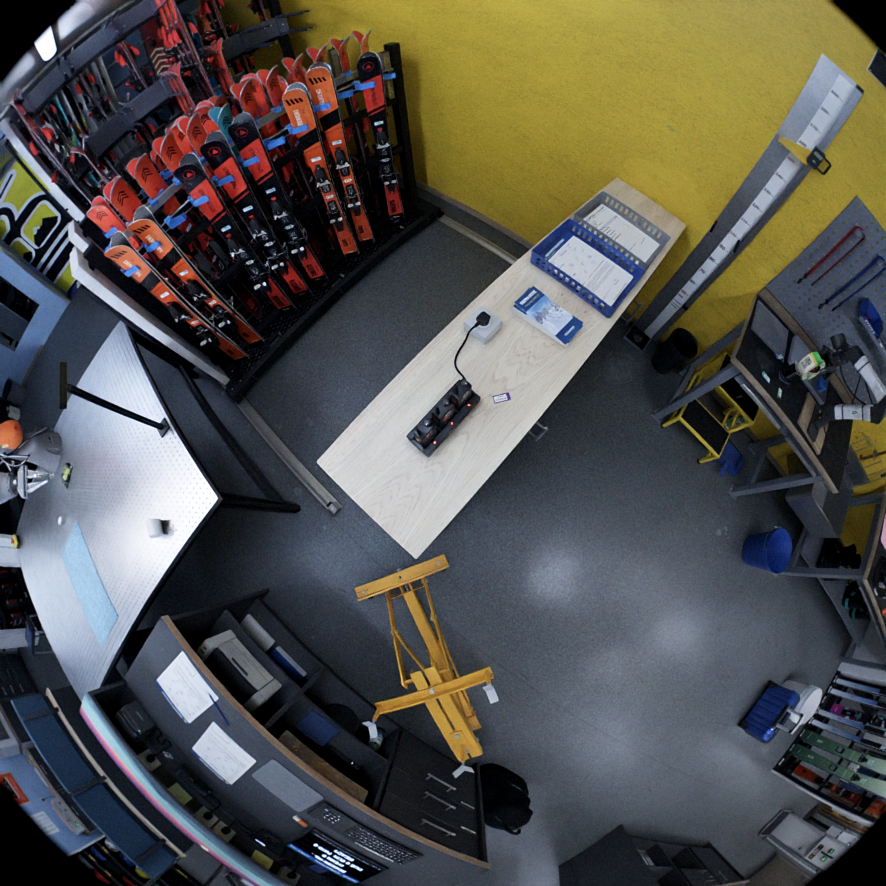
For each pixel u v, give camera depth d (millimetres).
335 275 2059
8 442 712
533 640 1648
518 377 1046
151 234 910
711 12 293
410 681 1208
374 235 2135
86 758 583
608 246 1108
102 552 995
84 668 828
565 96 1075
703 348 1745
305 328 2030
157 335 1243
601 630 1648
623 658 1599
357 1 905
